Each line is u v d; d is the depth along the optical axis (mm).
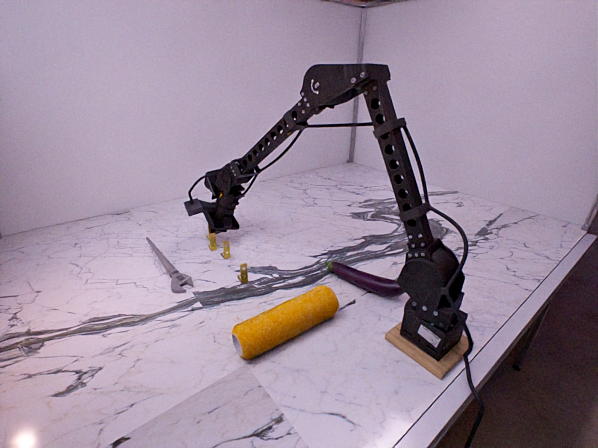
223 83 1282
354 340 629
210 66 1228
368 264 885
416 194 546
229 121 1355
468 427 1186
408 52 1482
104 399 508
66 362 572
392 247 975
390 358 590
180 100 1201
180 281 778
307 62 1501
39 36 903
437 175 1524
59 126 1000
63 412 488
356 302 735
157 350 600
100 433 460
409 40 1464
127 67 1060
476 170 1377
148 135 1173
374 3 1533
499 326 671
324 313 644
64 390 522
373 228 1096
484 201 1352
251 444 450
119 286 777
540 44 1101
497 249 973
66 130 1015
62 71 960
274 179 1594
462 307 725
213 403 505
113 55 1025
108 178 1138
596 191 1084
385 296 757
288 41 1401
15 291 754
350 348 611
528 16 1108
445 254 561
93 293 751
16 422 473
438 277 520
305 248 962
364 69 492
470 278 830
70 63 965
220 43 1222
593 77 1019
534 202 1236
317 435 462
